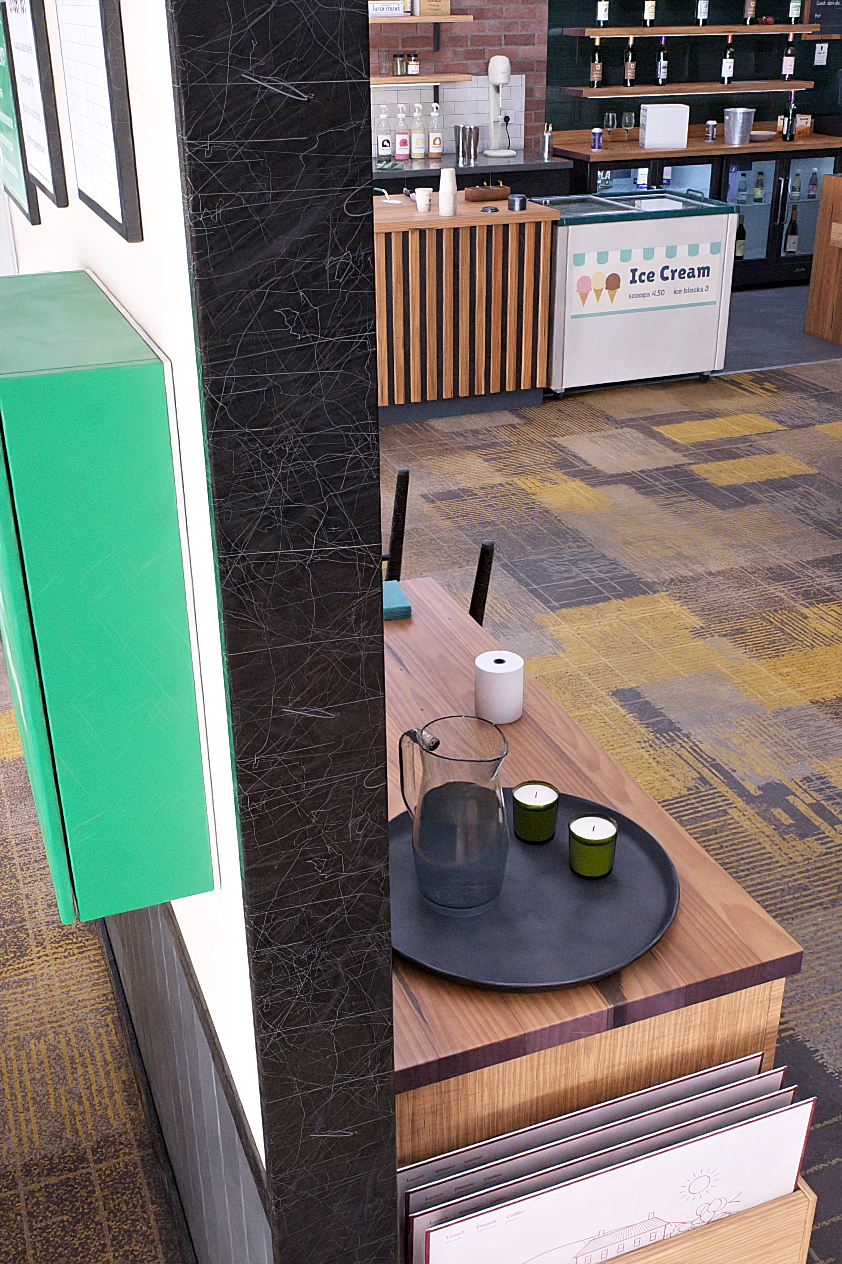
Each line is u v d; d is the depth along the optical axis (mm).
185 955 1365
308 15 696
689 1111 1313
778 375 6788
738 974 1342
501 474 5429
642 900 1433
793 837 3088
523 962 1343
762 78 8727
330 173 735
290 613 840
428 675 1920
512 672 1759
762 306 8270
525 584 4419
